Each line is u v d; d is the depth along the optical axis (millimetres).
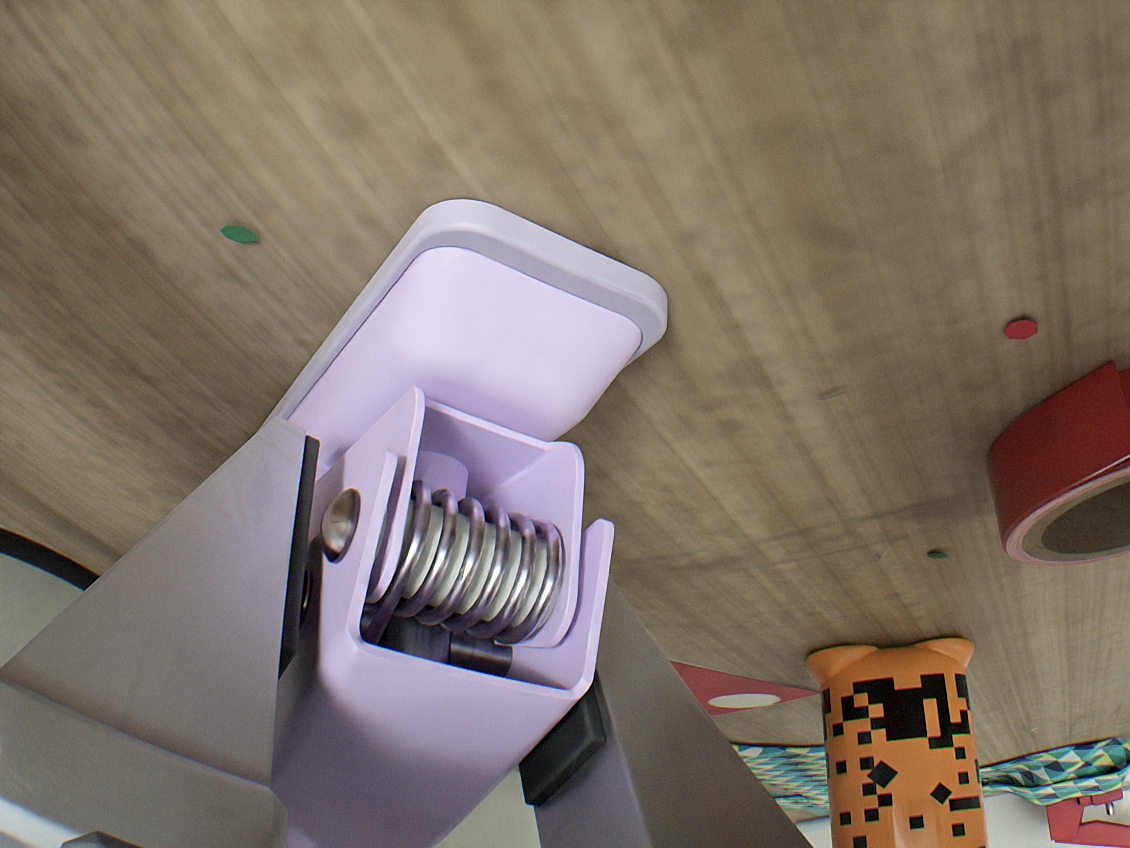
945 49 83
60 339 113
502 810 340
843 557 155
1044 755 371
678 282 101
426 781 69
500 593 76
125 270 101
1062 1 80
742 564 155
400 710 66
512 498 97
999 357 114
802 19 80
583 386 97
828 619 180
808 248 98
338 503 75
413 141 88
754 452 126
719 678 210
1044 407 120
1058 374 118
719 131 88
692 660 199
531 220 95
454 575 75
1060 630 204
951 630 193
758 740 279
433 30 80
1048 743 356
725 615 175
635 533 145
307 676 65
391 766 68
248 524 71
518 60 82
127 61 81
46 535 173
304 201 93
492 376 92
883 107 87
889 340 110
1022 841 508
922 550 155
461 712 68
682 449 125
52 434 134
